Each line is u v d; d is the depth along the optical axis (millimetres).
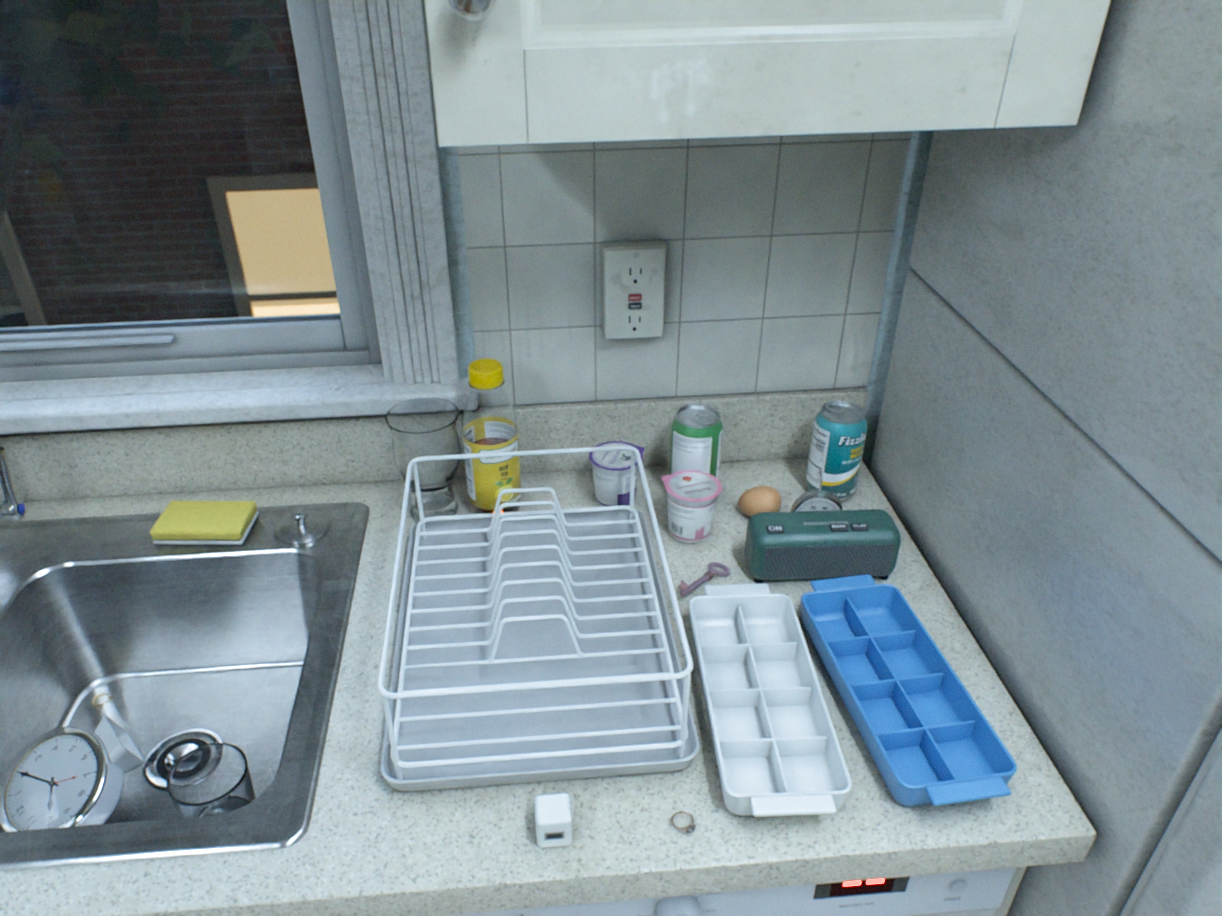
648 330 1148
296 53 1032
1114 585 764
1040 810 808
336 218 1137
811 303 1177
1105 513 770
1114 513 758
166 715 1144
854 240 1135
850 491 1192
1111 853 789
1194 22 640
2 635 1035
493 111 713
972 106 741
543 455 1257
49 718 1107
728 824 801
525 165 1053
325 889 755
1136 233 712
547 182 1065
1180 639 689
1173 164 668
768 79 717
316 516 1176
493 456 1088
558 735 845
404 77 985
